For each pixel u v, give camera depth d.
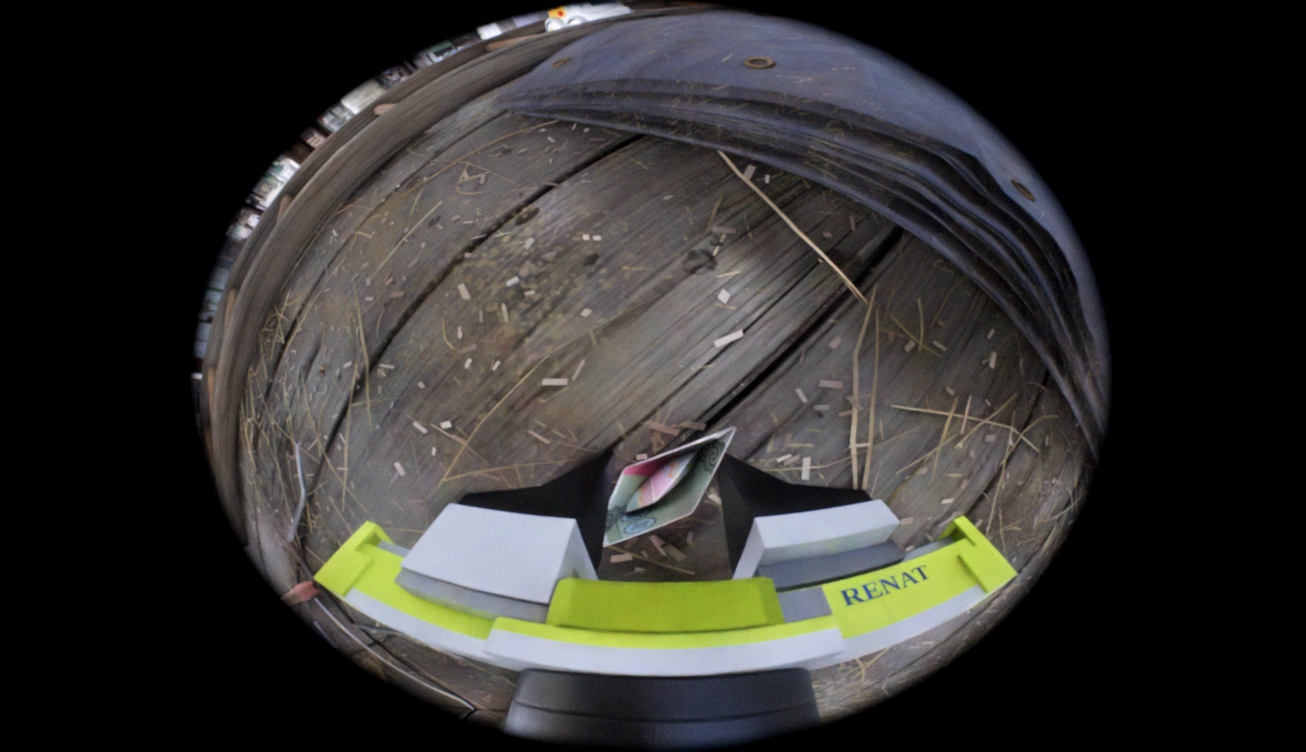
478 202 0.162
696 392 0.137
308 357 0.174
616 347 0.143
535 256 0.153
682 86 0.106
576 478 0.095
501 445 0.145
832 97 0.078
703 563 0.128
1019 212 0.058
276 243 0.150
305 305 0.183
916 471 0.116
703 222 0.145
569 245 0.151
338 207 0.192
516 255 0.154
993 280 0.108
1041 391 0.110
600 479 0.097
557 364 0.145
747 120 0.112
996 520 0.104
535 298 0.150
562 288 0.149
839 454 0.126
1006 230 0.071
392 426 0.155
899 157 0.085
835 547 0.056
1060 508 0.087
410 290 0.160
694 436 0.147
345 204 0.196
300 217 0.157
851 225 0.132
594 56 0.108
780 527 0.060
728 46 0.081
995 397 0.115
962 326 0.122
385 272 0.166
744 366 0.136
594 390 0.142
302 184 0.218
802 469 0.128
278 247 0.157
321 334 0.173
